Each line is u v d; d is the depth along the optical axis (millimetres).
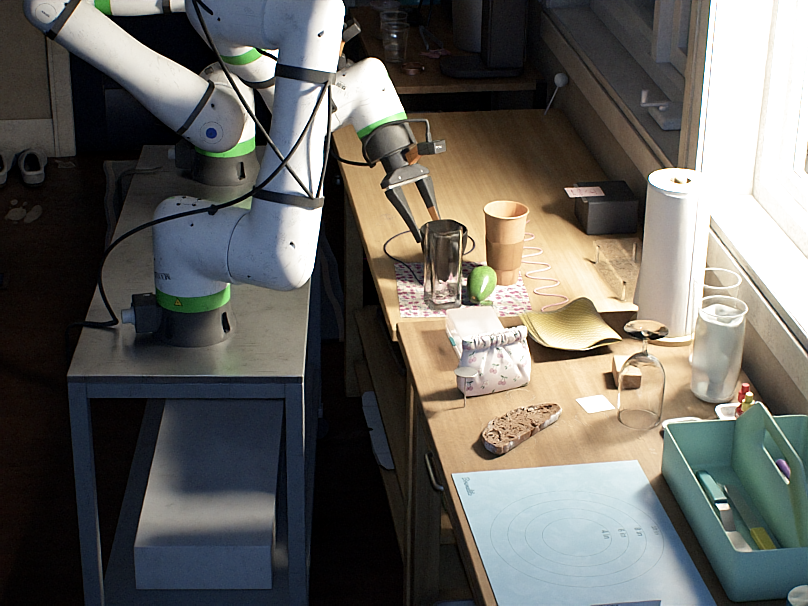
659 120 3628
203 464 3624
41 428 4390
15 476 4178
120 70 3542
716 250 3157
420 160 4030
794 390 2831
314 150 2972
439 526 3274
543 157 4062
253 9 2949
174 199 3074
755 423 2589
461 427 2816
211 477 3577
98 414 4460
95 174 5987
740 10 3136
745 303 3012
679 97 3732
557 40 4330
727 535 2385
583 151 4103
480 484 2654
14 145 6095
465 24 4633
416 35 4798
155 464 3620
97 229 5552
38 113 6071
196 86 3573
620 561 2471
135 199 3738
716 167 3263
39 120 6075
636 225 3651
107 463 4240
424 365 3011
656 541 2519
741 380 2981
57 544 3916
